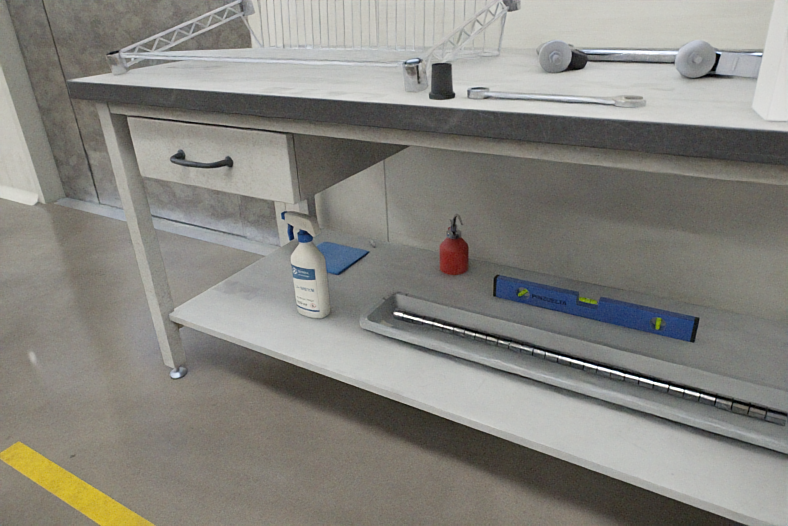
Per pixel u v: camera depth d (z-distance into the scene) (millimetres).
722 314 1303
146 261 1333
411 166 1634
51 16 2363
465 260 1523
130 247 2264
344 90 911
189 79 1099
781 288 1268
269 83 1010
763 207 1223
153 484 1171
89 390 1458
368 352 1230
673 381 1058
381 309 1329
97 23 2235
